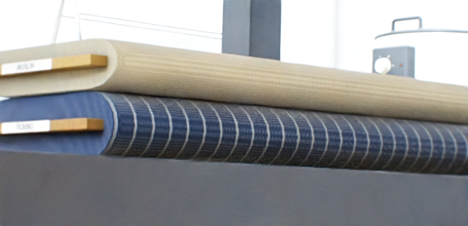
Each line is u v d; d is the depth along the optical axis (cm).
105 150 92.5
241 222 88.5
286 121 102.6
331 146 105.1
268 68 100.9
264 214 90.0
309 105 105.9
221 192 87.4
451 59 311.6
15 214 76.5
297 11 382.8
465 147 115.7
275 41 174.3
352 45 388.0
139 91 95.5
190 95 98.4
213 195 86.9
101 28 334.7
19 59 101.3
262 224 89.8
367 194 97.1
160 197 83.9
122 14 339.4
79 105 95.3
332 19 392.7
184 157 97.1
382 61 314.8
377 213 97.8
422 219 101.2
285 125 102.2
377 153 108.6
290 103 104.5
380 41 322.4
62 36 326.4
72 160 79.4
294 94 103.2
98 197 80.6
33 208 77.4
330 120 106.3
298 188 92.3
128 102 93.4
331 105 107.1
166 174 84.3
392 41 318.1
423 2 368.2
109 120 92.1
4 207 76.0
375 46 325.3
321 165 106.1
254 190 89.4
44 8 323.2
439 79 311.3
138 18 342.9
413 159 111.8
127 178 82.2
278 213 90.9
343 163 107.2
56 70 95.9
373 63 319.3
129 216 82.1
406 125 112.5
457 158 115.1
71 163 79.3
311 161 104.9
